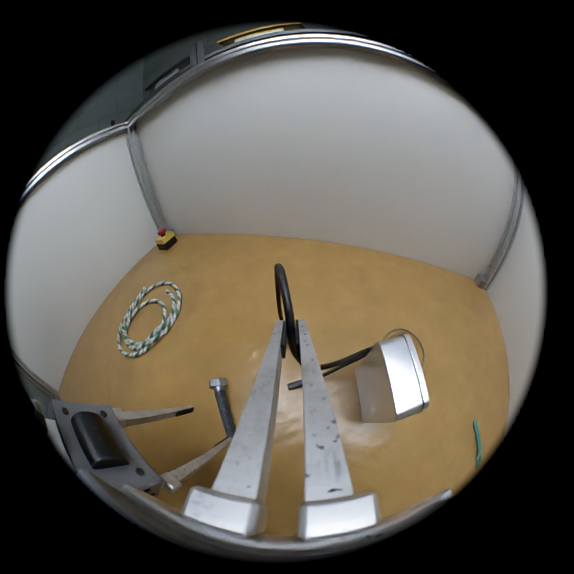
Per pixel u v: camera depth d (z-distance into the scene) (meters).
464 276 0.329
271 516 0.080
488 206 0.138
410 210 0.313
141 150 0.366
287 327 0.107
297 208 0.443
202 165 0.407
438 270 0.362
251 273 0.426
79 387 0.193
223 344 0.299
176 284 0.435
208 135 0.322
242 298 0.372
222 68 0.128
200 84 0.171
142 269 0.533
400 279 0.358
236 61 0.108
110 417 0.060
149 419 0.107
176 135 0.323
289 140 0.301
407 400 0.102
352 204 0.377
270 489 0.121
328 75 0.127
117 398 0.207
